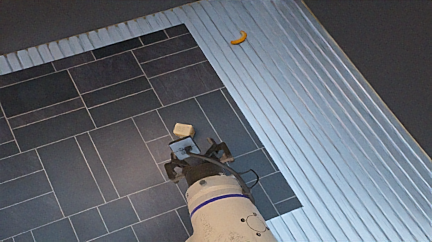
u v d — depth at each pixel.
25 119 0.645
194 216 0.303
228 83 0.681
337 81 0.689
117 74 0.681
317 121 0.661
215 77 0.683
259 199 0.605
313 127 0.654
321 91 0.681
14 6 0.556
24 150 0.625
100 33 0.714
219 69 0.692
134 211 0.593
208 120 0.652
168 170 0.439
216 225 0.269
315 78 0.690
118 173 0.614
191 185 0.367
